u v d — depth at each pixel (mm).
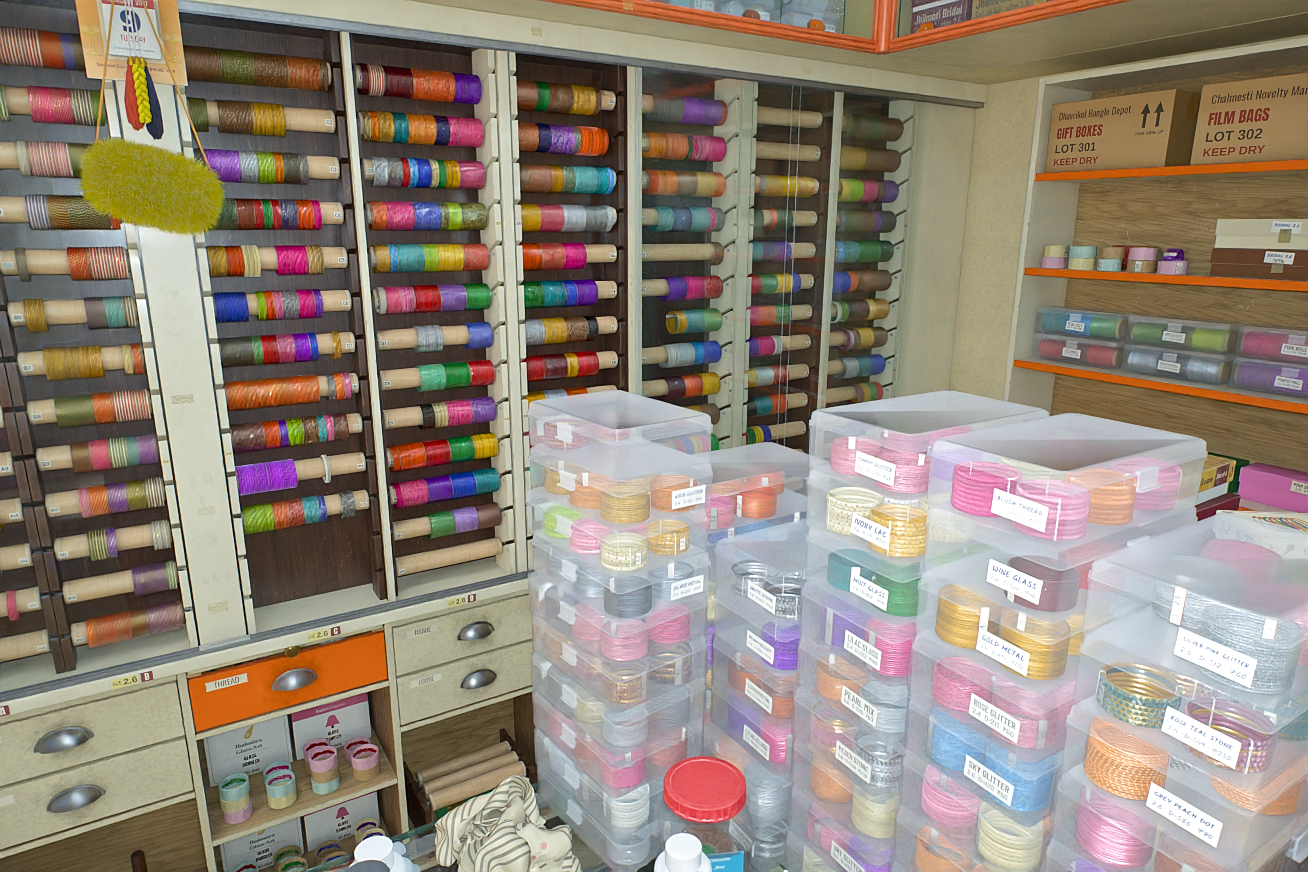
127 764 1814
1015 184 2718
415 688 2149
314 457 2033
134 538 1763
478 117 1995
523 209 2063
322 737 2272
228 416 1909
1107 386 2535
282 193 1869
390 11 1731
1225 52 1950
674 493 1037
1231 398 2044
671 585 1065
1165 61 2063
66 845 2071
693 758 1111
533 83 2010
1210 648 646
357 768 2156
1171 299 2346
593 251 2197
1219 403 2276
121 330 1761
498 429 2160
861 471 903
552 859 1089
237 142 1800
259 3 1604
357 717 2315
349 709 2297
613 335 2320
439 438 2195
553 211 2105
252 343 1807
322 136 1887
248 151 1729
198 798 1912
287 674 1956
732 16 1989
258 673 1924
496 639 2248
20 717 1686
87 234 1694
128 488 1737
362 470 2002
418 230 2048
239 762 2164
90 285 1715
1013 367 2547
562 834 1107
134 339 1777
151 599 1906
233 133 1718
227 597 1847
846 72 2419
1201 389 2099
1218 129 2002
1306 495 1997
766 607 1071
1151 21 1893
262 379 1847
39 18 1581
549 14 1860
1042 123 2367
